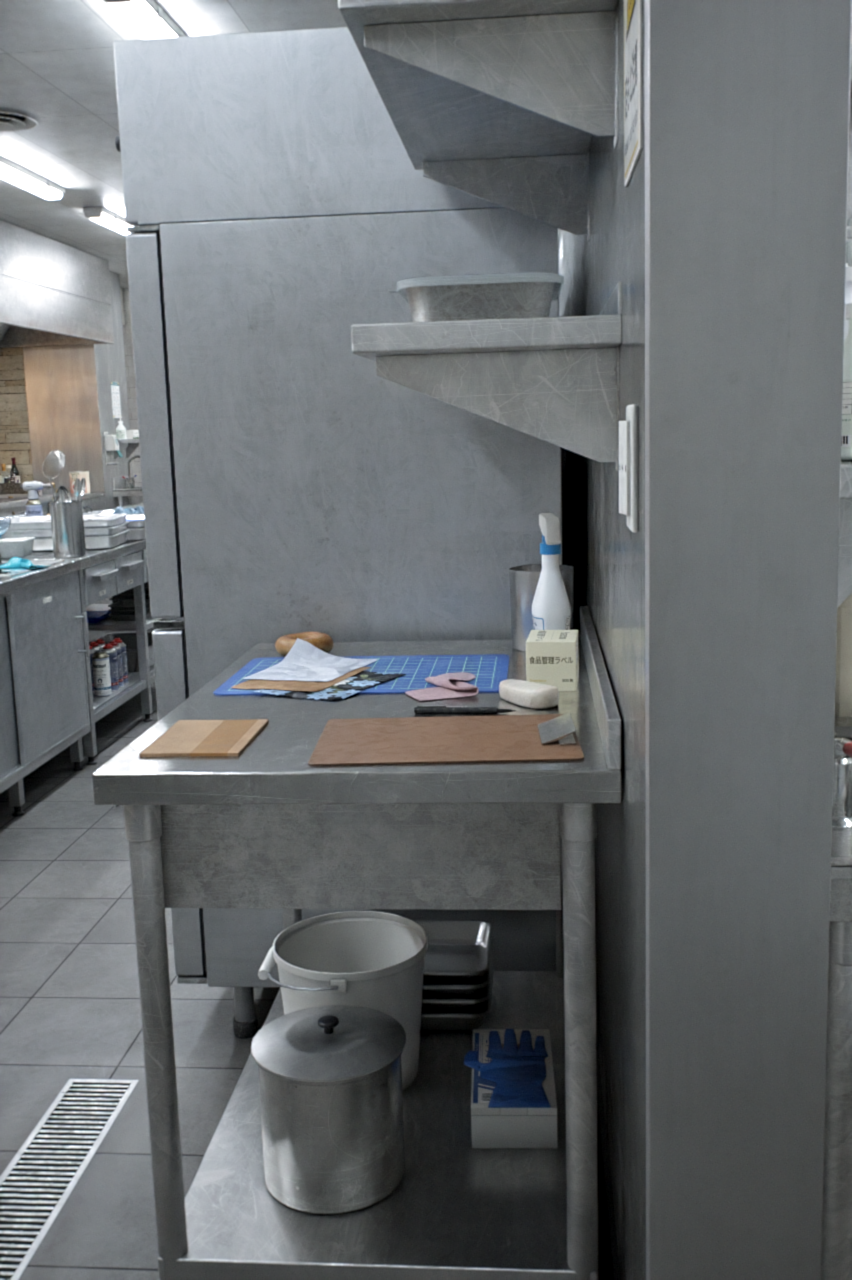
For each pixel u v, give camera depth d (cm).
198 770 148.6
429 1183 174.9
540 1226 164.8
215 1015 270.9
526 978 238.6
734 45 97.7
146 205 229.8
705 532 104.2
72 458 1029.4
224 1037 260.9
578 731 161.7
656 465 103.6
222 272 230.7
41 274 855.1
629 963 140.0
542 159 210.1
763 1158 113.1
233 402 234.5
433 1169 178.2
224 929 252.6
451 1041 215.1
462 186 211.9
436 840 151.9
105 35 434.0
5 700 405.5
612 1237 185.1
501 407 144.9
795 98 98.0
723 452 103.0
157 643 244.1
